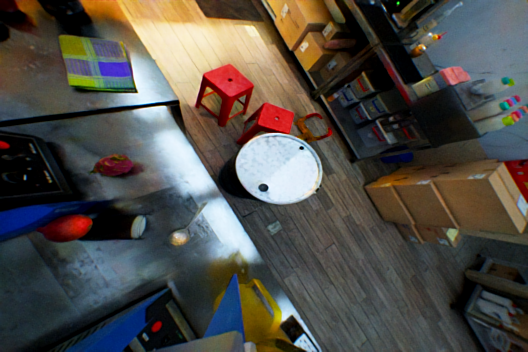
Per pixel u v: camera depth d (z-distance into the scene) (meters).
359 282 1.698
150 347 0.389
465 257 2.486
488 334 2.017
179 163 0.577
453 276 2.287
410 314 1.862
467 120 1.091
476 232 1.946
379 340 1.645
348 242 1.749
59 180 0.426
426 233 1.856
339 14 1.642
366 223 1.897
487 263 2.442
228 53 1.679
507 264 2.917
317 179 0.876
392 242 1.988
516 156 1.491
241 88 1.135
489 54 1.338
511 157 1.516
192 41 1.559
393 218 1.870
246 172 0.747
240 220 1.387
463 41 1.403
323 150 1.882
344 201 1.843
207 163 1.383
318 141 1.882
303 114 1.881
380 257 1.870
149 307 0.113
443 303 2.100
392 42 1.320
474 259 2.565
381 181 1.953
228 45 1.698
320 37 1.630
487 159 1.643
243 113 1.559
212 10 1.708
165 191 0.545
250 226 1.407
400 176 1.902
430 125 1.251
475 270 2.401
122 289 0.459
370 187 1.910
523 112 1.135
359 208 1.904
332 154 1.921
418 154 2.090
